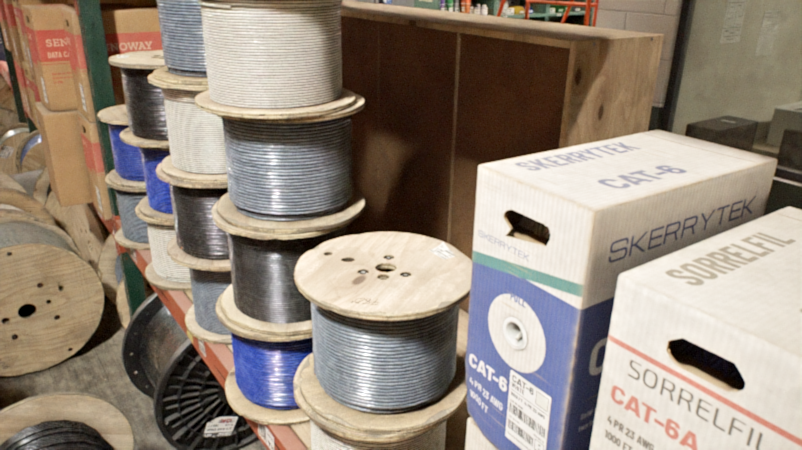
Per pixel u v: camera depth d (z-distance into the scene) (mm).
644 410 654
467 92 1759
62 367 3049
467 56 1728
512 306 783
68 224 4004
